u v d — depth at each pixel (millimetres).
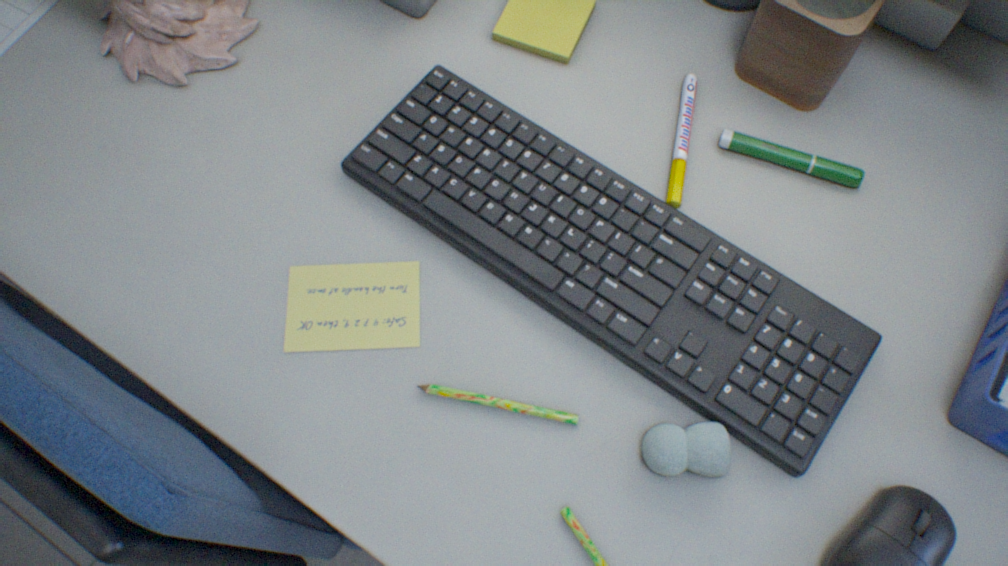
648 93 751
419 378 633
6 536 1286
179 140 724
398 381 632
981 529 590
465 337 648
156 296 660
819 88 715
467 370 637
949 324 657
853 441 616
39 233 683
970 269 679
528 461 607
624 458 609
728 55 771
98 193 700
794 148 728
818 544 584
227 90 748
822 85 711
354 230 688
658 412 624
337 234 686
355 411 622
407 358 640
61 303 657
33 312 731
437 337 648
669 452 577
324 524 791
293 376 633
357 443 611
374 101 744
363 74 757
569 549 581
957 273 677
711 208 701
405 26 782
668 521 590
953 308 663
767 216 698
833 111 745
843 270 677
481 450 610
